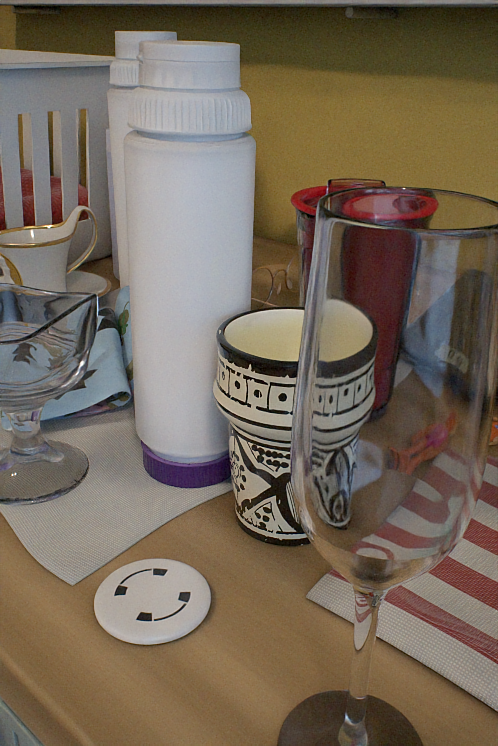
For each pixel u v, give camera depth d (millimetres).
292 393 353
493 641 339
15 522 419
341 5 737
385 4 672
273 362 348
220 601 366
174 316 399
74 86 761
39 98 737
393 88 795
